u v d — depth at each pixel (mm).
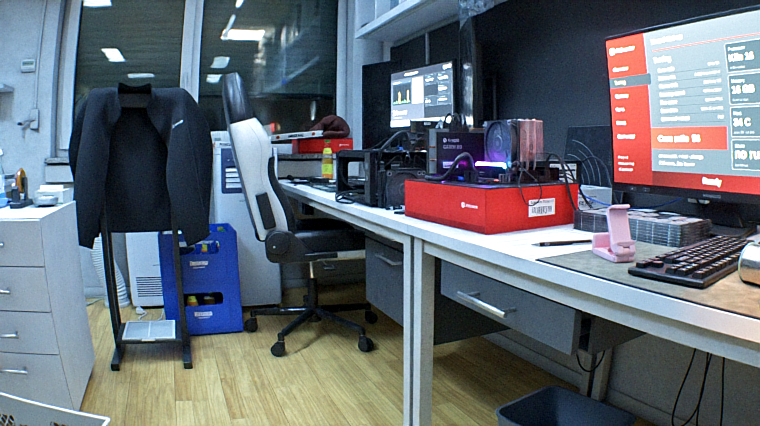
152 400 1559
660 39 1110
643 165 1214
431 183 1304
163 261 2207
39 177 2552
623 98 1266
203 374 1854
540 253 891
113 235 2783
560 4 1837
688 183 1068
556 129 1905
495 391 1784
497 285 970
